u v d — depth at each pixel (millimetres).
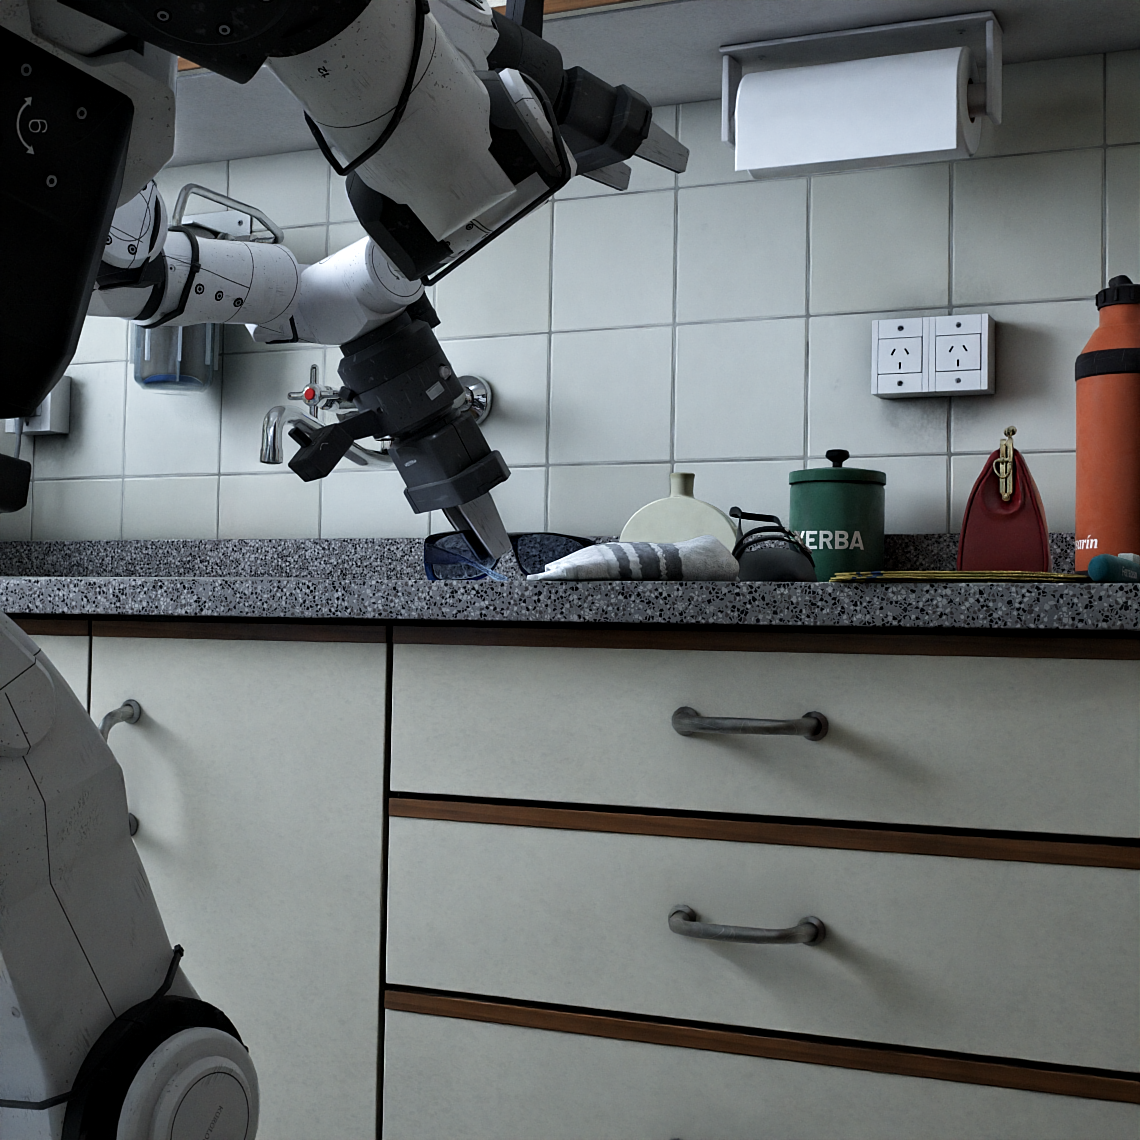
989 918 1122
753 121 1636
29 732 892
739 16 1597
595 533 1887
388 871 1320
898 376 1711
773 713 1192
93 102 881
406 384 1400
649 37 1658
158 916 1018
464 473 1409
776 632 1193
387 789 1330
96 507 2190
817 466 1782
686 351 1850
